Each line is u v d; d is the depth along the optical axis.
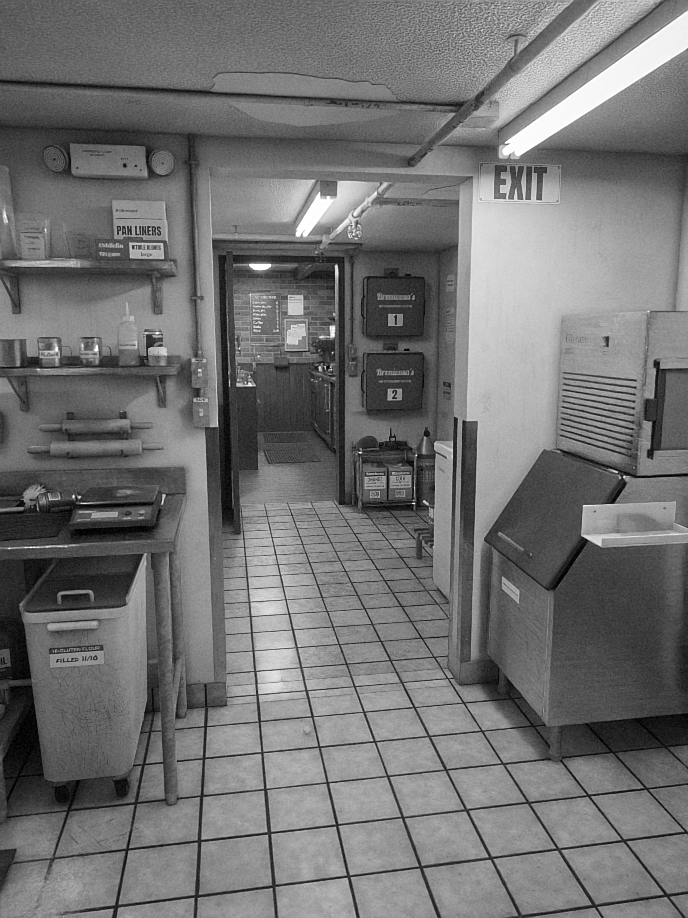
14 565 2.499
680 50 1.459
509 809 2.119
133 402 2.472
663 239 2.692
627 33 1.553
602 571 2.231
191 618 2.640
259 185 3.150
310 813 2.104
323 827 2.048
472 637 2.847
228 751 2.419
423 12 1.464
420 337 5.808
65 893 1.805
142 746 2.449
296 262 5.529
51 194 2.316
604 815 2.095
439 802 2.152
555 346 2.694
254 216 3.973
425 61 1.726
